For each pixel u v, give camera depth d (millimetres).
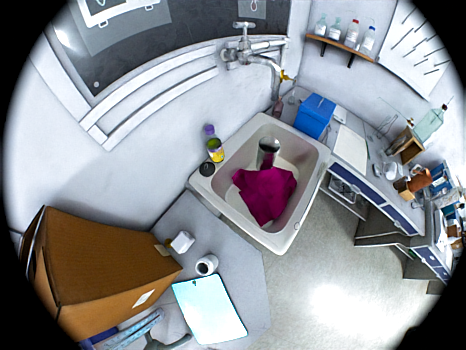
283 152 638
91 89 87
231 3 146
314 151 493
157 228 354
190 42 167
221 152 406
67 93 56
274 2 199
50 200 66
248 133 521
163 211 393
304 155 555
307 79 741
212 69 243
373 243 588
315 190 378
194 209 390
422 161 344
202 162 450
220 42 216
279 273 790
